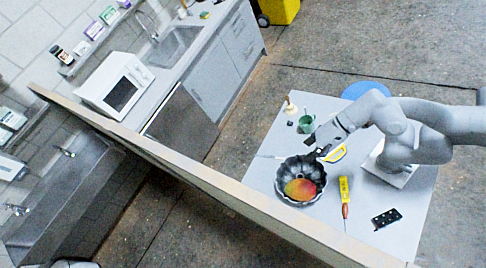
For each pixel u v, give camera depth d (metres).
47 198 1.887
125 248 2.338
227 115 2.736
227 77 2.498
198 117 2.256
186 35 2.360
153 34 2.345
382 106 0.677
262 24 3.266
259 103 2.648
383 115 0.683
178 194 2.430
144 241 2.298
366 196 1.130
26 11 1.590
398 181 1.100
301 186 1.101
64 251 2.219
